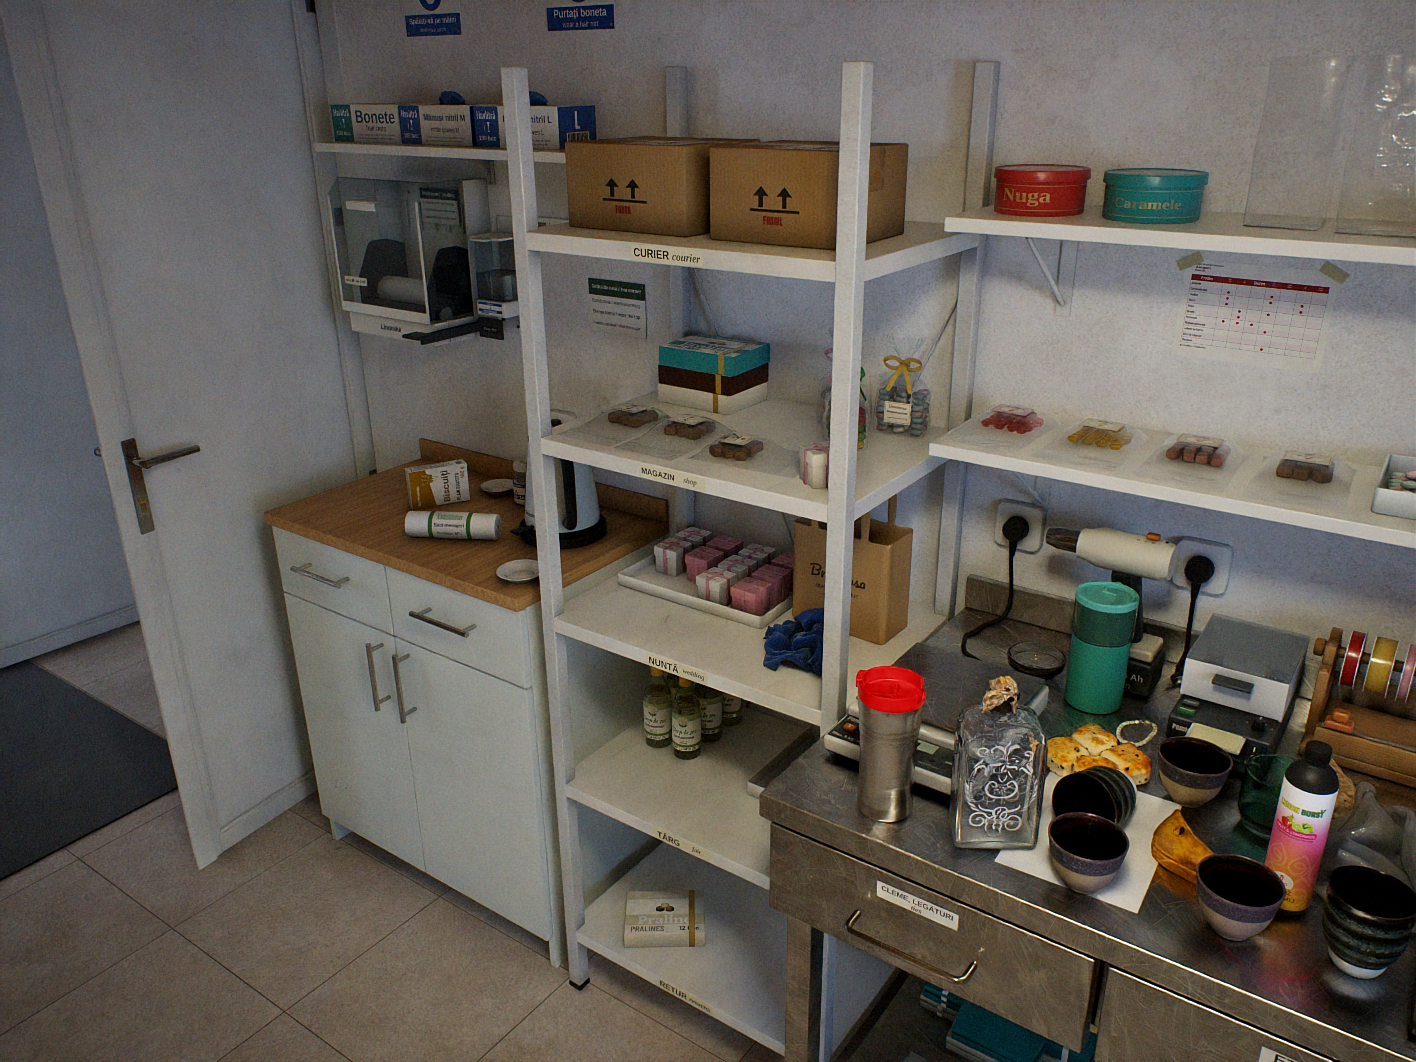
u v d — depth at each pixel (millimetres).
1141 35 1548
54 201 2086
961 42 1694
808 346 2026
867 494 1604
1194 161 1559
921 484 1980
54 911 2568
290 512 2438
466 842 2405
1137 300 1664
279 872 2686
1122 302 1677
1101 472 1533
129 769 3081
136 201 2247
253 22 2397
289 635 2799
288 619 2548
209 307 2433
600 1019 2259
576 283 2307
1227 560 1689
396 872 2682
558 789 2149
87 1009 2297
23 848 2768
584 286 2297
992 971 1337
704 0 1927
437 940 2470
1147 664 1669
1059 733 1597
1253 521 1667
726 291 2094
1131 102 1583
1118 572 1665
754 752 2227
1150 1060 1244
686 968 2172
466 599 2128
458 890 2489
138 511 2344
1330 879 1164
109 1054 2190
